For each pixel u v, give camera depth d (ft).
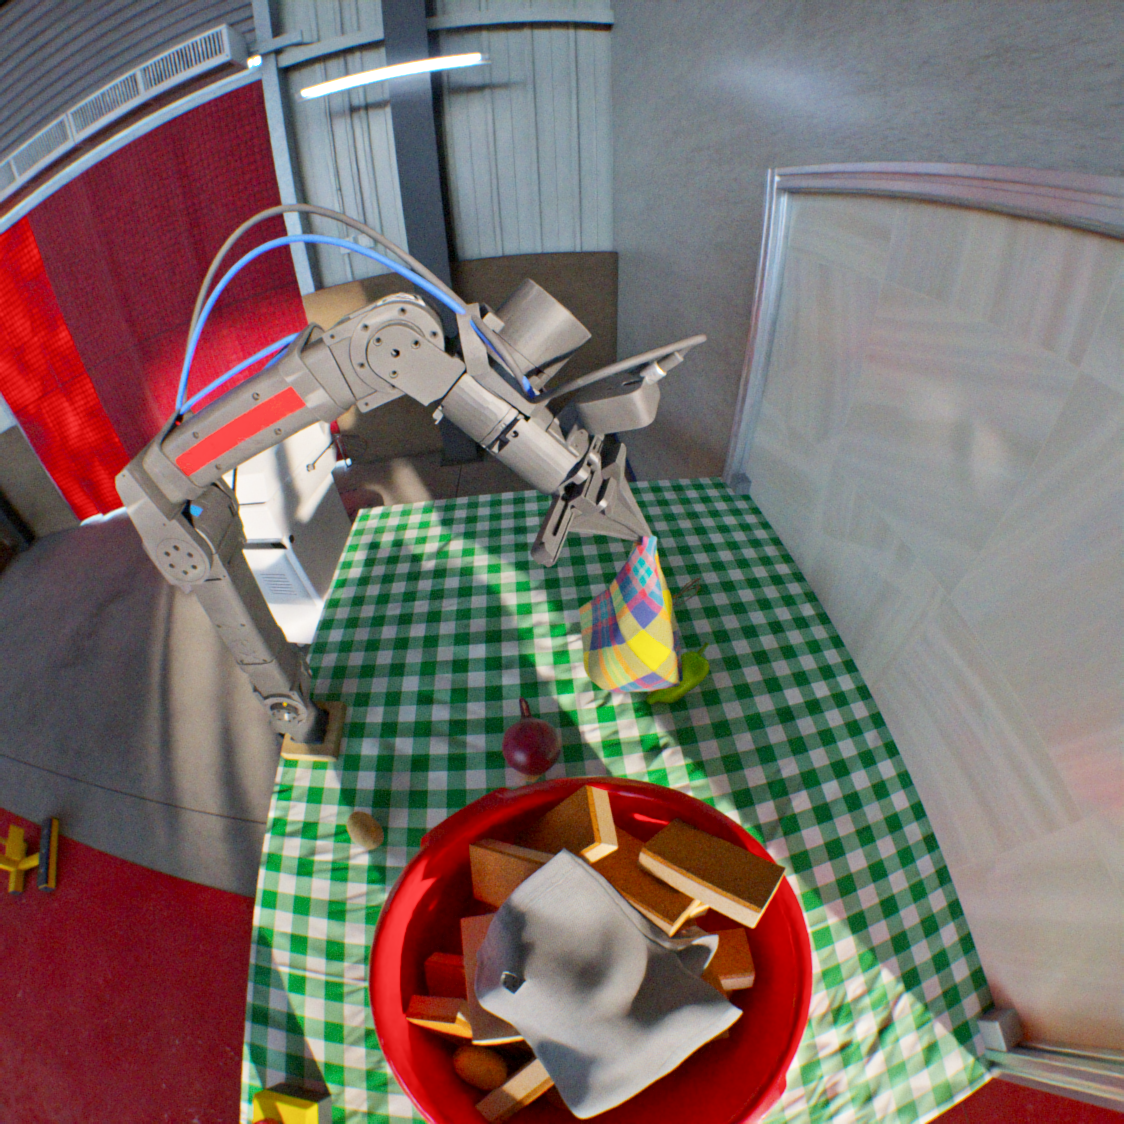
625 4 2.927
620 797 1.217
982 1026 0.568
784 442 2.507
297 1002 0.889
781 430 2.519
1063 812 0.665
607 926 0.847
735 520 2.881
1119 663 0.569
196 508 0.901
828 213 1.513
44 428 6.175
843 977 0.919
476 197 5.870
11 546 7.958
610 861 1.090
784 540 2.666
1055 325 0.652
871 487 1.760
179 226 4.540
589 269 6.695
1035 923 0.619
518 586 2.492
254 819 3.474
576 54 4.074
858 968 0.929
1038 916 0.620
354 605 2.409
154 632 5.363
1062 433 0.729
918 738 1.455
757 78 1.684
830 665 1.983
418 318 0.732
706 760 1.691
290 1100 0.539
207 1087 1.267
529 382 0.894
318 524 4.304
